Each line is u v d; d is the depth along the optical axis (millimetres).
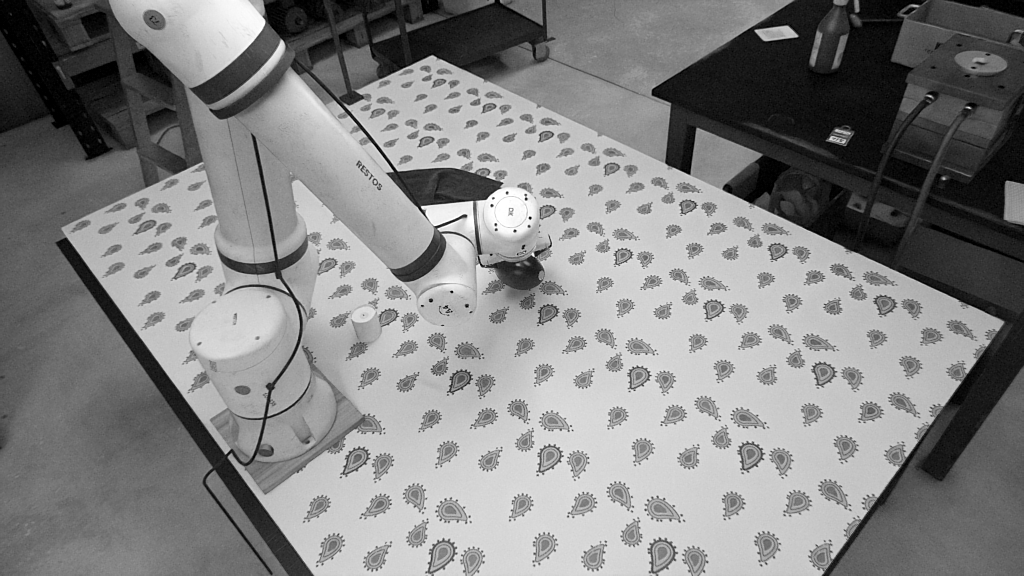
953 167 1521
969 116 1413
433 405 1348
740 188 2383
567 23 4309
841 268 1543
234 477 1266
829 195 2483
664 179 1830
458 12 4471
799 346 1391
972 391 1712
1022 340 1548
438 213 1221
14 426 2311
